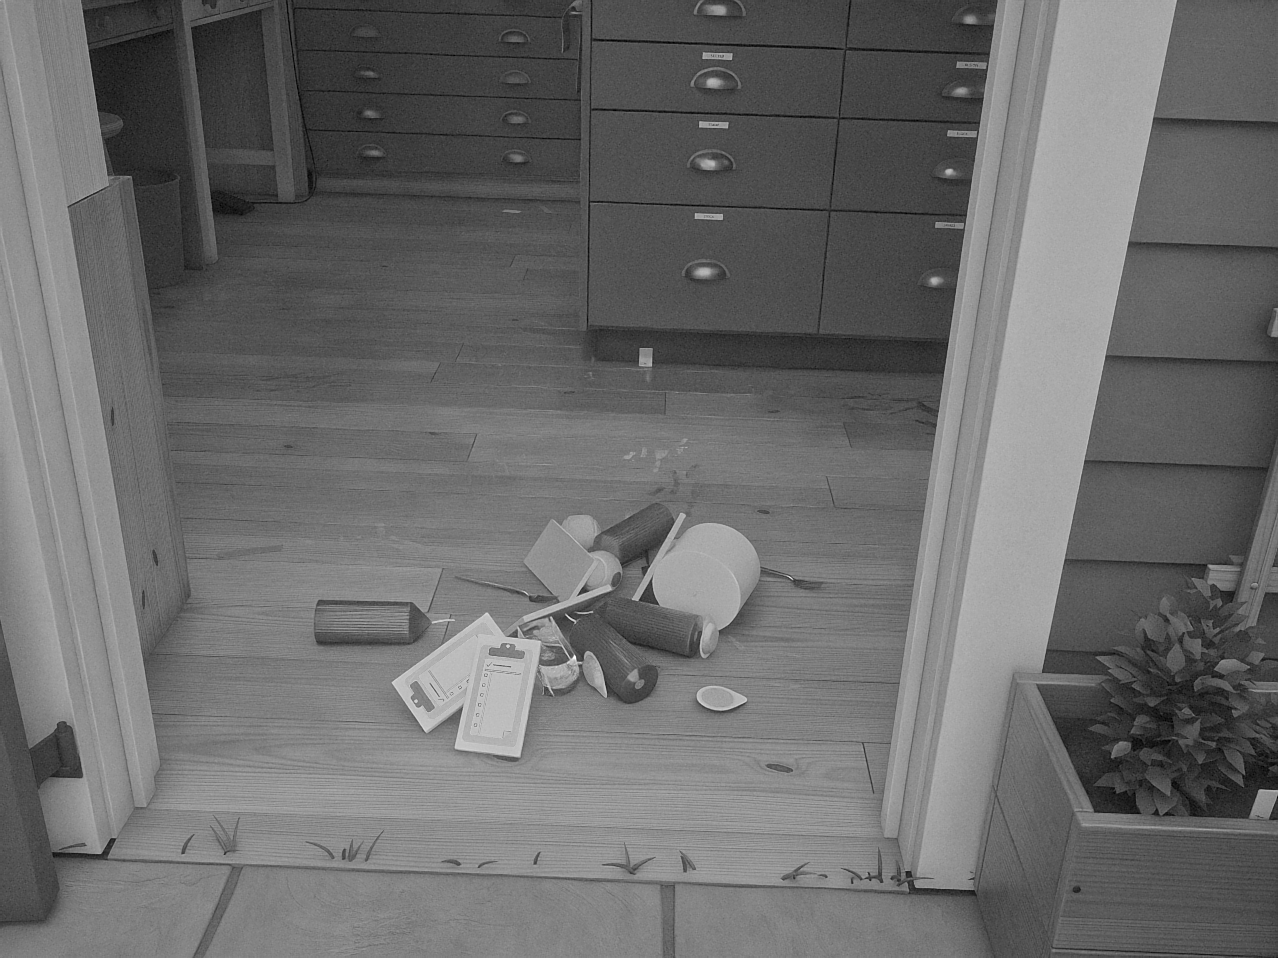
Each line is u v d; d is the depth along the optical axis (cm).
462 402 258.1
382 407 254.2
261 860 134.7
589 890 132.5
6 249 108.9
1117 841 99.9
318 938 125.2
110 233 152.9
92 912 127.3
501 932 126.7
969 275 112.5
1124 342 108.7
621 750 154.3
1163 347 108.8
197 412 248.7
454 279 340.1
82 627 126.4
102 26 270.9
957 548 119.0
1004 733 121.1
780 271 267.9
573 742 155.5
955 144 255.6
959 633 119.8
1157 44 96.6
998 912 120.8
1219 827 99.5
